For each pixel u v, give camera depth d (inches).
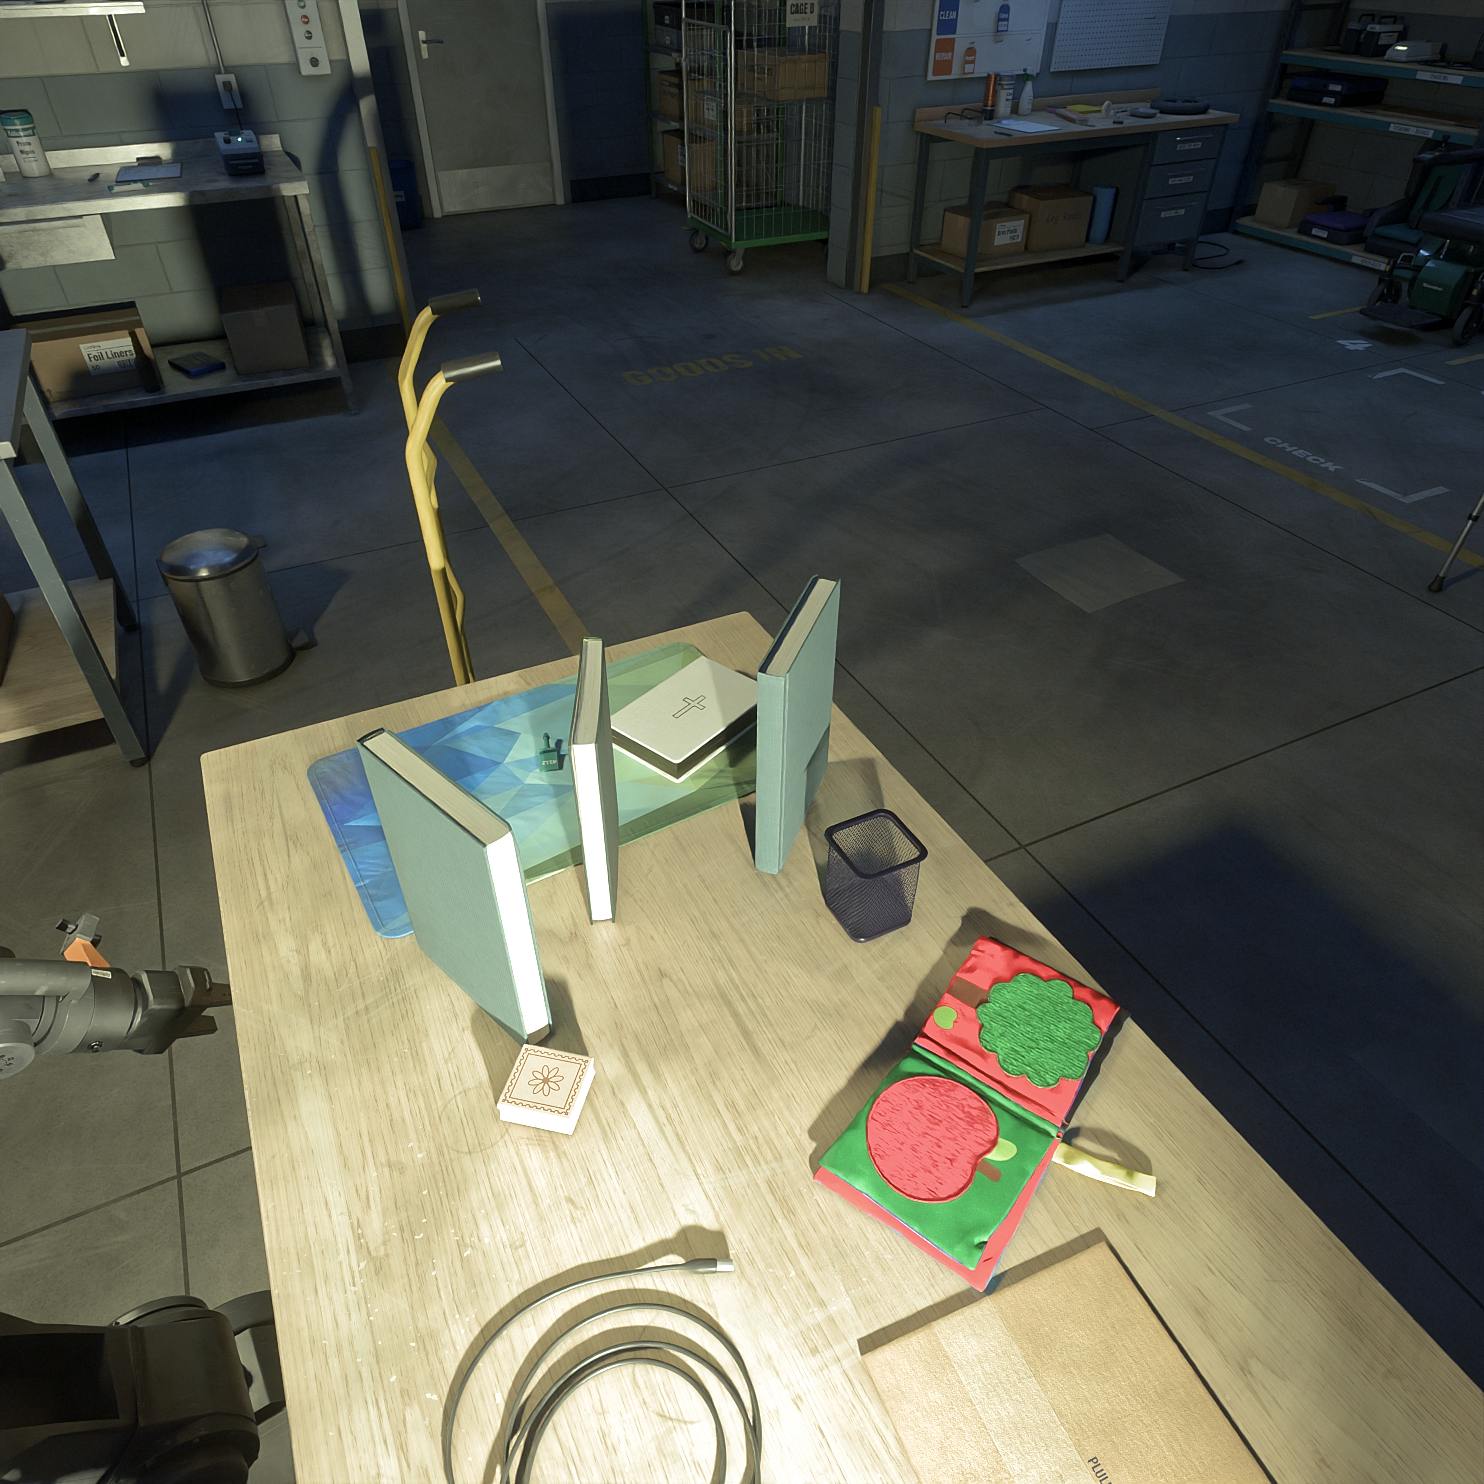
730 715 49.12
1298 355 194.38
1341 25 244.30
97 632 107.88
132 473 155.50
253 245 175.47
